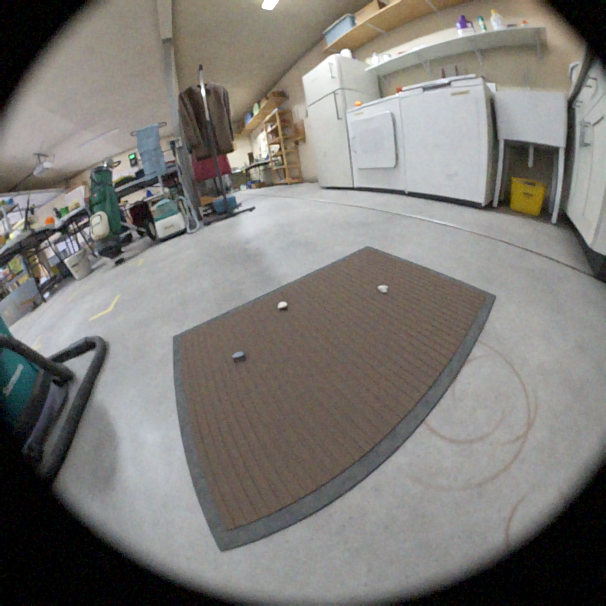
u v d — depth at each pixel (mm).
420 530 70
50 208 2619
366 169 1823
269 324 427
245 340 390
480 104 703
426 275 501
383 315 401
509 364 222
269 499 128
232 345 378
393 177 1597
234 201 1744
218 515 99
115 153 3723
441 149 1093
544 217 820
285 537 84
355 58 1542
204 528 78
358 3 1071
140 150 1184
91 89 973
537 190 769
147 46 952
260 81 3223
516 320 293
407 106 1125
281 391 279
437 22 784
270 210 1706
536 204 814
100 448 125
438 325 343
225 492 130
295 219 1260
